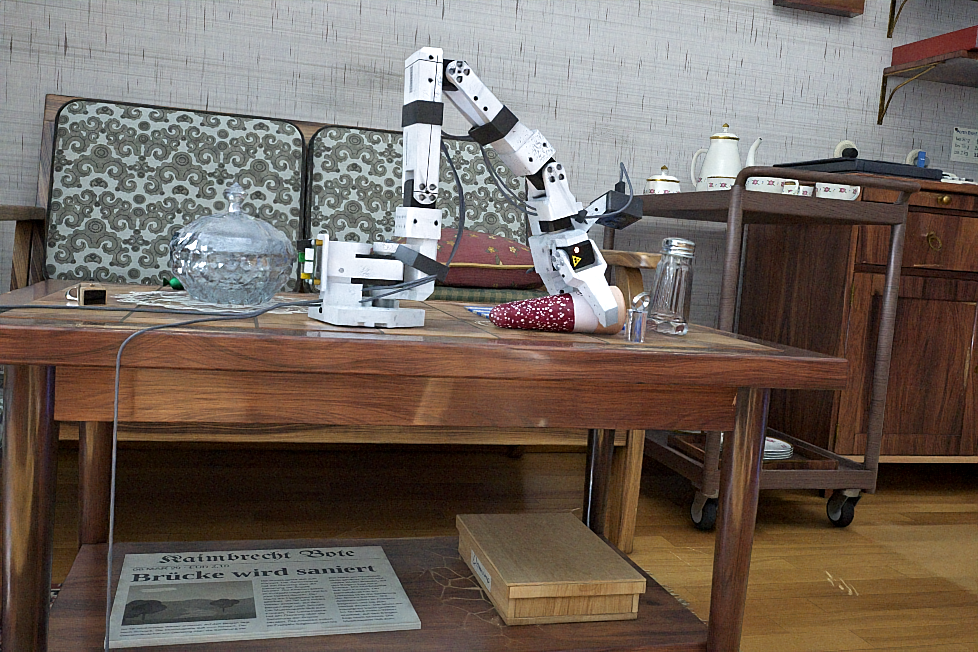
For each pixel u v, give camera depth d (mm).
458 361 760
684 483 2325
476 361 764
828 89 2679
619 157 2525
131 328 693
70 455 2155
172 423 1501
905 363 2279
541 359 780
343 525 1797
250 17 2226
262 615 905
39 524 727
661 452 2070
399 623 910
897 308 2255
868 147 2737
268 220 2056
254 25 2230
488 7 2381
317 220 2096
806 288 2355
